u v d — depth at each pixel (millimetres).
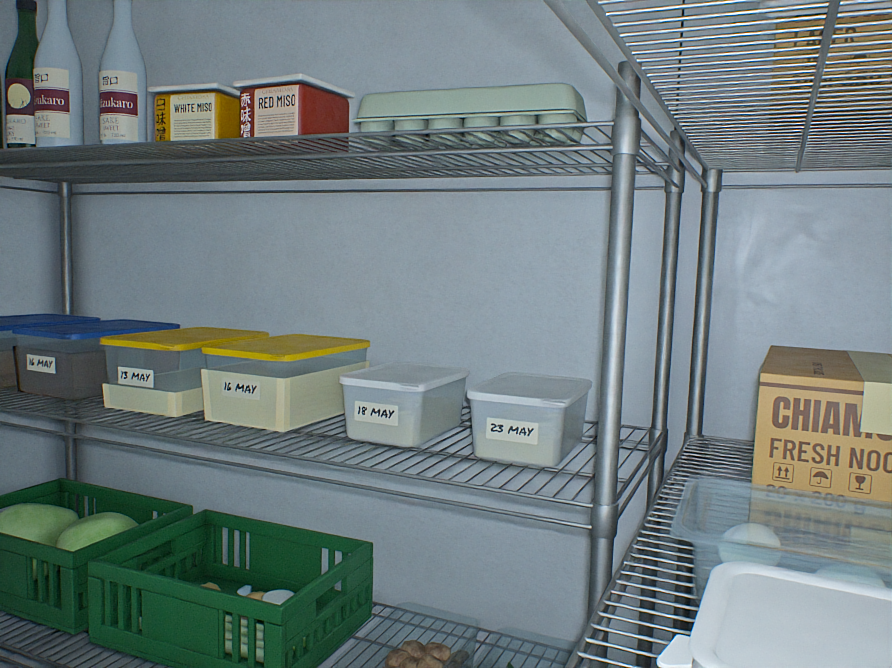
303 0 1451
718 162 1059
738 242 1165
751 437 1182
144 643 1243
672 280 1179
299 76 1049
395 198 1405
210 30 1549
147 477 1731
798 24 706
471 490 1392
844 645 350
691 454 1066
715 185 1129
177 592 1204
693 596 607
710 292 1151
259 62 1505
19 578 1366
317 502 1539
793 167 1080
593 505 827
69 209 1731
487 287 1344
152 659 1239
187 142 1021
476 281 1352
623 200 785
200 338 1283
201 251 1608
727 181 1164
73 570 1306
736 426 1190
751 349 1171
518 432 965
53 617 1335
